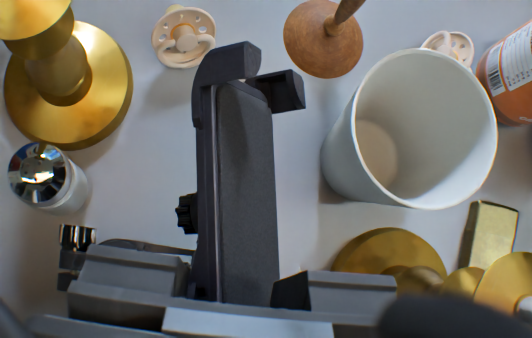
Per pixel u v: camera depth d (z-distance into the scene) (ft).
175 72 1.314
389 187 1.269
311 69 1.340
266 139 0.929
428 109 1.149
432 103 1.128
